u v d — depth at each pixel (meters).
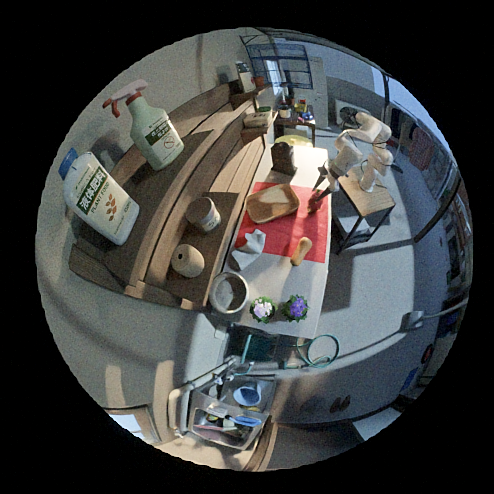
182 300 0.493
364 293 1.276
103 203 0.135
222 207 0.490
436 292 0.874
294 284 0.688
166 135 0.205
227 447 0.322
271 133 1.353
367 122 0.388
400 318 1.032
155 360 0.393
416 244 1.254
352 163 0.472
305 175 0.905
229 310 0.632
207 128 0.441
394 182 1.655
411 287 1.108
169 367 0.466
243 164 0.812
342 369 1.027
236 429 0.467
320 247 0.725
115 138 0.167
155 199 0.219
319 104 1.814
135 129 0.145
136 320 0.340
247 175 0.899
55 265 0.072
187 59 0.141
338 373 1.019
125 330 0.289
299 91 1.665
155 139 0.190
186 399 0.542
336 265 1.445
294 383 1.079
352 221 1.313
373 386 0.775
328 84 1.531
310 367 1.122
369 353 1.009
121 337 0.267
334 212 1.389
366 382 0.848
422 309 0.924
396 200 1.543
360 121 0.432
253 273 0.740
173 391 0.425
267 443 0.444
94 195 0.114
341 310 1.277
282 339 1.290
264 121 0.636
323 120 2.148
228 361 1.149
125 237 0.194
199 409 0.544
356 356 1.045
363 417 0.487
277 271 0.724
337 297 1.332
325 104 1.757
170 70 0.143
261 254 0.767
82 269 0.144
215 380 0.743
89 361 0.100
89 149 0.104
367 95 1.229
